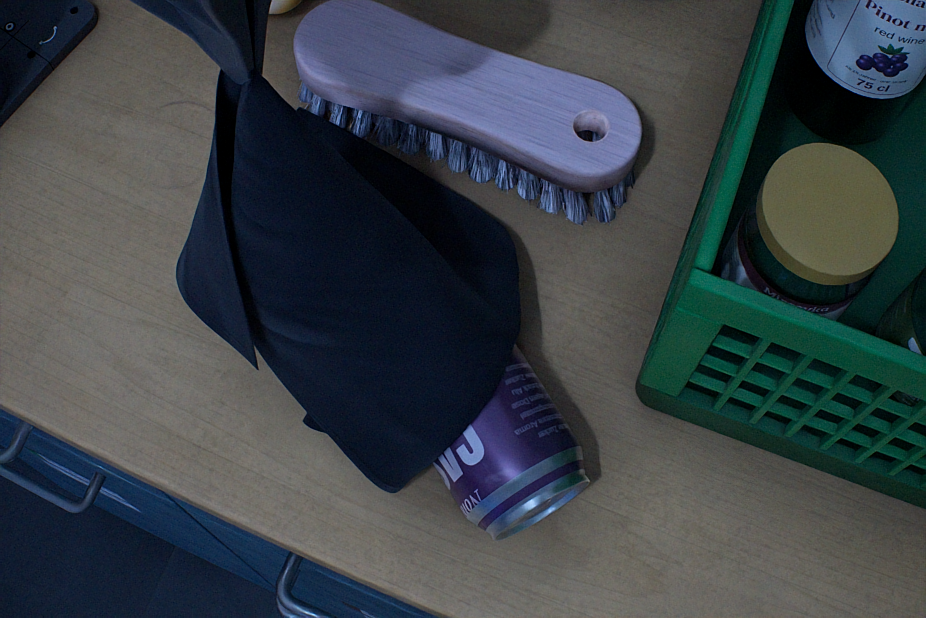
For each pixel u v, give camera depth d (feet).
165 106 2.206
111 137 2.183
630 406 2.013
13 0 2.260
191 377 2.020
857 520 1.945
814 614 1.889
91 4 2.253
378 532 1.933
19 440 2.495
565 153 1.970
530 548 1.927
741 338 2.037
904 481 1.853
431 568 1.913
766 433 1.889
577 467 1.803
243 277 1.667
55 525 4.857
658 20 2.287
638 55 2.257
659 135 2.195
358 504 1.948
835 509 1.952
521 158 2.000
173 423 1.991
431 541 1.929
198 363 2.029
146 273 2.086
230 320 1.735
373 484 1.960
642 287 2.088
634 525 1.941
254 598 4.773
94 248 2.102
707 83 2.238
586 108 2.001
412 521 1.940
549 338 2.053
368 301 1.647
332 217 1.549
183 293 1.879
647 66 2.249
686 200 2.149
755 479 1.970
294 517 1.939
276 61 2.242
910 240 2.109
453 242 2.025
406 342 1.706
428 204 2.076
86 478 3.328
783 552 1.926
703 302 1.526
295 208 1.517
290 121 1.443
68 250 2.100
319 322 1.667
